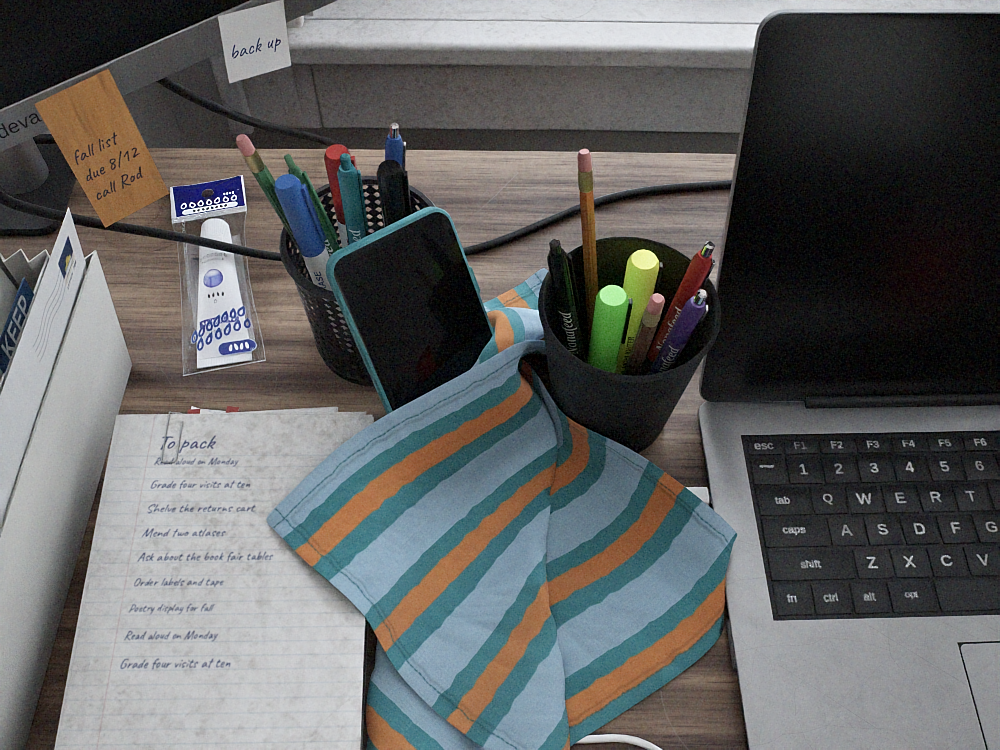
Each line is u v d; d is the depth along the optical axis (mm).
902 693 479
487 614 509
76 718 444
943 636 495
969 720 471
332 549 493
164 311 627
